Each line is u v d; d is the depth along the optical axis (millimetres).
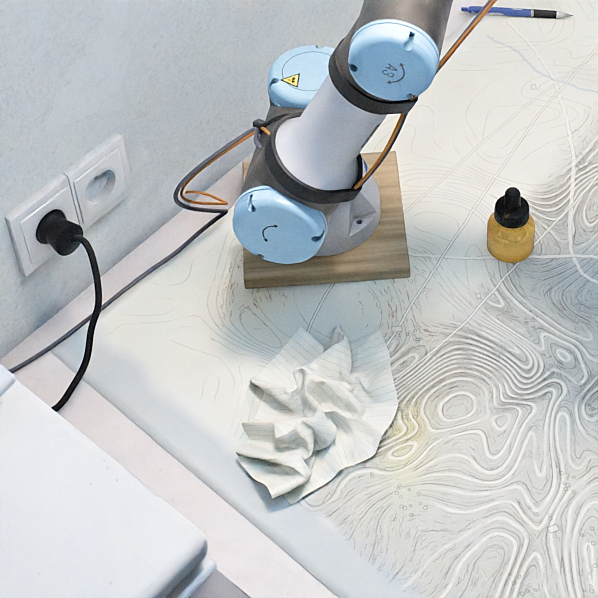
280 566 1301
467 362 1447
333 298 1522
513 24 1822
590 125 1678
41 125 1411
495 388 1421
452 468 1359
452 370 1441
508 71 1758
